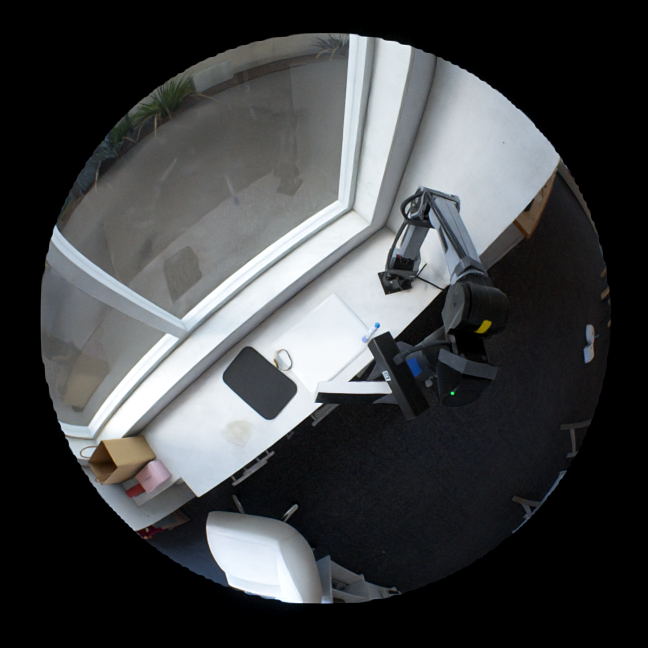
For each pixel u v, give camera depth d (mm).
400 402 335
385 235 897
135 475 633
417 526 1290
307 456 1452
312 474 1419
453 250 326
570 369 1570
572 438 1190
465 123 363
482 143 372
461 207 568
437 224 388
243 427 721
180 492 973
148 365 650
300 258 766
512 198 412
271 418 726
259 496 1365
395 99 361
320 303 824
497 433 1465
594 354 1595
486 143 363
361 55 273
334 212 786
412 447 1464
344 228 796
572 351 1617
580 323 1695
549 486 1216
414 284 847
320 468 1431
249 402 737
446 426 1496
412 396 324
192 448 693
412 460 1440
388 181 631
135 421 621
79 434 479
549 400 1507
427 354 351
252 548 858
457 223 363
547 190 1128
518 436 1445
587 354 1521
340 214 799
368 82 357
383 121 438
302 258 766
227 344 744
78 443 443
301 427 1502
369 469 1428
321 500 1368
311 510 1345
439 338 337
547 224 2014
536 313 1714
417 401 322
